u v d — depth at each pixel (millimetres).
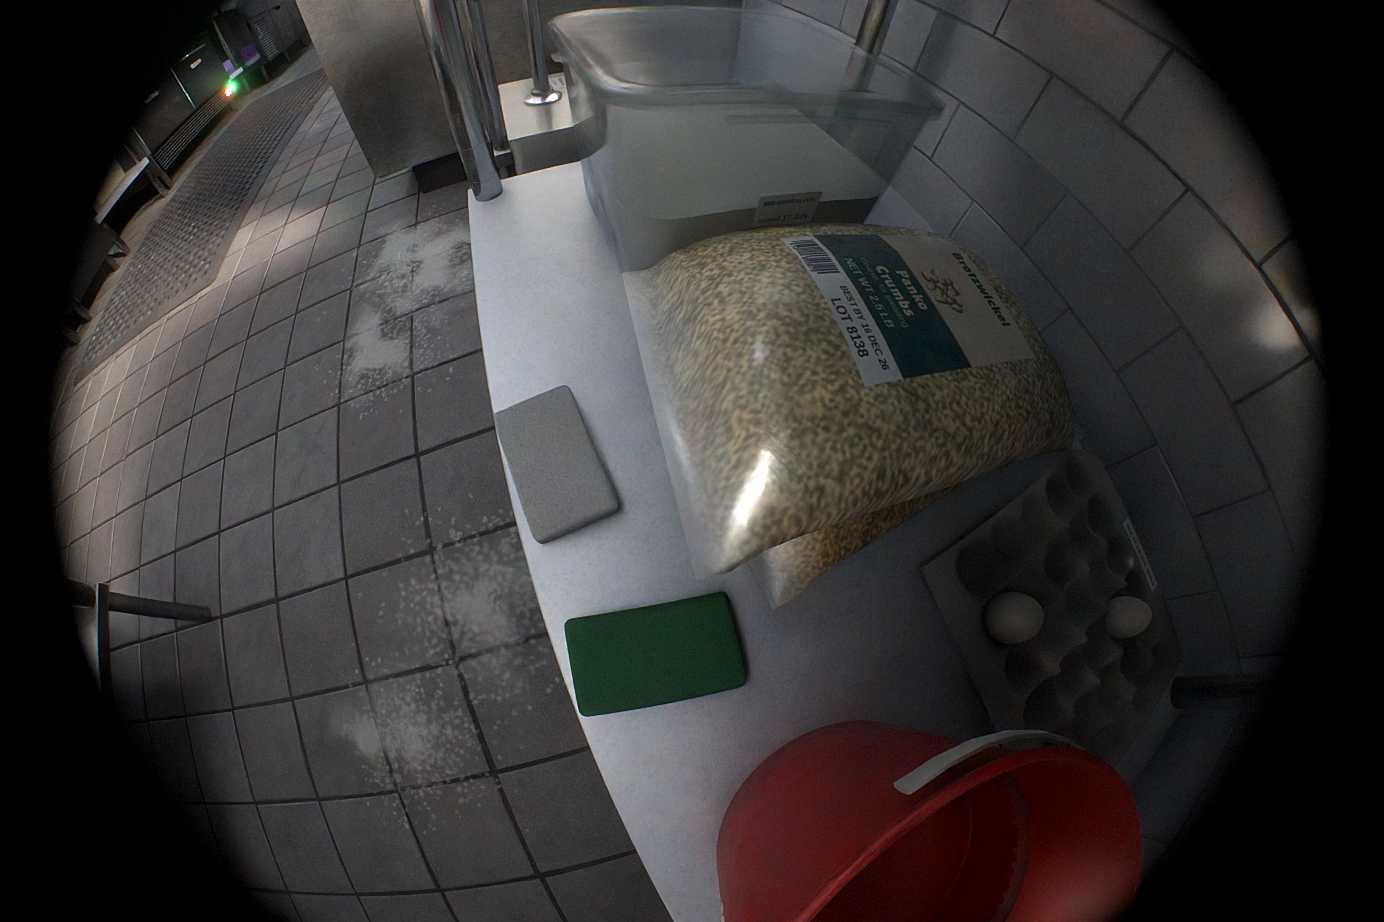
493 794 379
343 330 641
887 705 251
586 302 378
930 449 181
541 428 304
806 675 260
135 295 648
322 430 554
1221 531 236
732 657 248
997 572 279
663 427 233
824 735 221
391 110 595
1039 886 113
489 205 438
